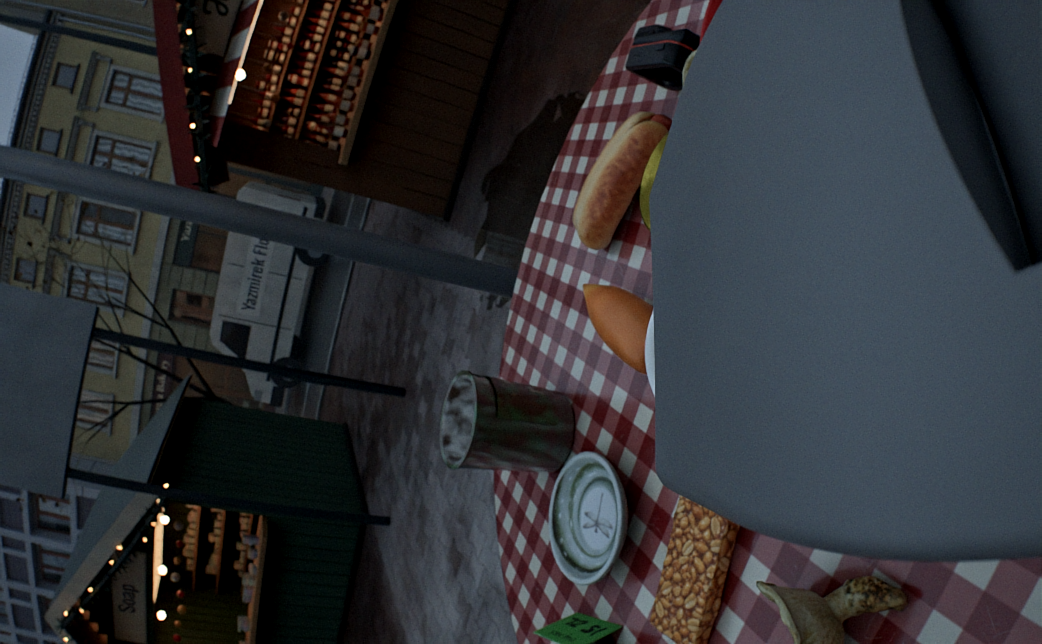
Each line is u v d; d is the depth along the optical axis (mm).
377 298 6976
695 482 77
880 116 51
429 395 4354
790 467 56
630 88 521
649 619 354
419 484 4169
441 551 3535
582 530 431
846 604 221
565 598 444
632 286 458
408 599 3927
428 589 3613
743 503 63
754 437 63
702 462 75
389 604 4310
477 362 3617
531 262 635
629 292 418
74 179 1114
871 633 221
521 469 482
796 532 54
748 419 65
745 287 69
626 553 392
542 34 3841
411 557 4032
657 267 108
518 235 3455
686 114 93
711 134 82
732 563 307
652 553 369
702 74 87
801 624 210
